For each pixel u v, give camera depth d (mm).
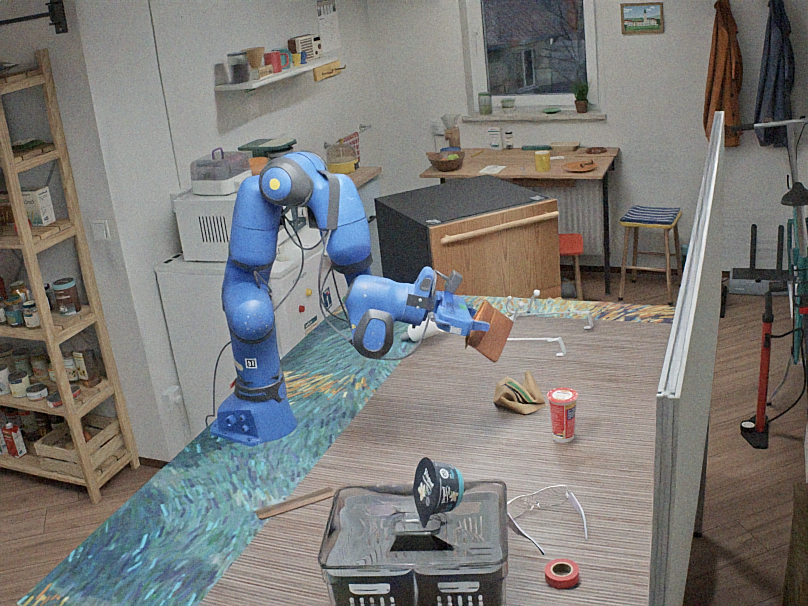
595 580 1510
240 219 1938
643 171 4868
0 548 3127
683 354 1011
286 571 1626
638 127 4786
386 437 2061
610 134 4862
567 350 2391
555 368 2299
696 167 4743
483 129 5138
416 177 5420
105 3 3044
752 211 4711
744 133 4572
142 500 1900
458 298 2046
